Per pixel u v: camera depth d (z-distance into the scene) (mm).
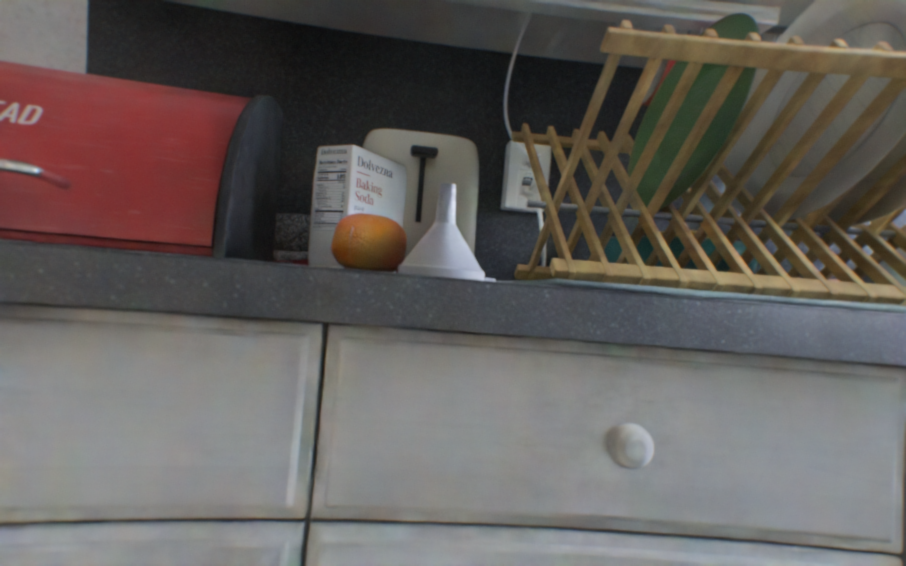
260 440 403
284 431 404
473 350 420
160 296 377
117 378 392
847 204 637
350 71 1012
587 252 1064
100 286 373
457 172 718
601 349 435
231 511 405
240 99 540
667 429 437
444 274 422
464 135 1036
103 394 391
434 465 417
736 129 525
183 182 457
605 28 931
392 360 413
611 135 1067
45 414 388
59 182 432
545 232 618
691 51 457
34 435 387
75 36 971
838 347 431
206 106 509
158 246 450
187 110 498
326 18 974
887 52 470
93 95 492
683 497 438
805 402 449
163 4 978
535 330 405
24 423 386
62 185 436
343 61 1011
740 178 568
